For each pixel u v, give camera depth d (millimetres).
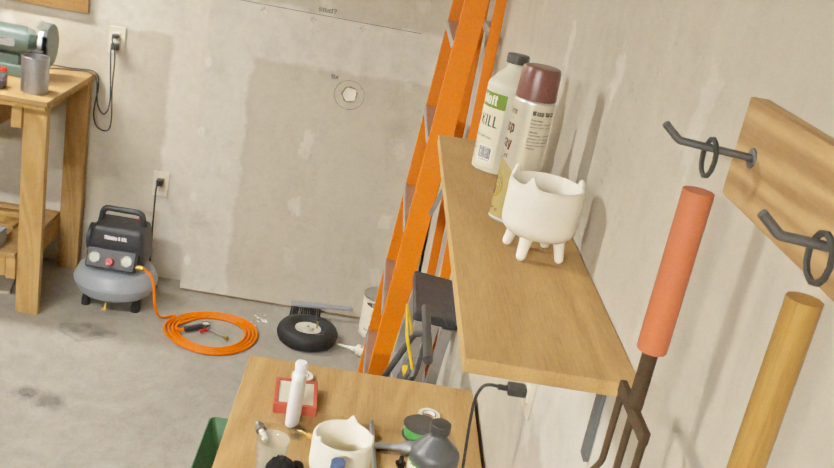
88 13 4040
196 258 4315
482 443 2008
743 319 826
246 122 4102
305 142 4134
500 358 1058
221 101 4069
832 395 661
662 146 1133
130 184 4300
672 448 940
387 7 3941
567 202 1319
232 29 3966
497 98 1718
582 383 1055
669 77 1151
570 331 1162
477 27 2793
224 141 4130
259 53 4001
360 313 4416
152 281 3981
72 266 4360
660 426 983
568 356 1095
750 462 635
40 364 3560
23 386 3403
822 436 665
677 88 1114
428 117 3159
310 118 4098
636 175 1220
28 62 3563
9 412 3242
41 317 3892
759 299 802
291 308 4300
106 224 3985
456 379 2573
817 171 697
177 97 4167
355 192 4214
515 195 1338
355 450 1766
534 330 1145
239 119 4097
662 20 1221
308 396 1991
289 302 4393
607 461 1139
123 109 4183
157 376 3633
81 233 4379
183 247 4407
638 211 1185
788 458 707
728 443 814
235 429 1862
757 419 627
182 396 3535
